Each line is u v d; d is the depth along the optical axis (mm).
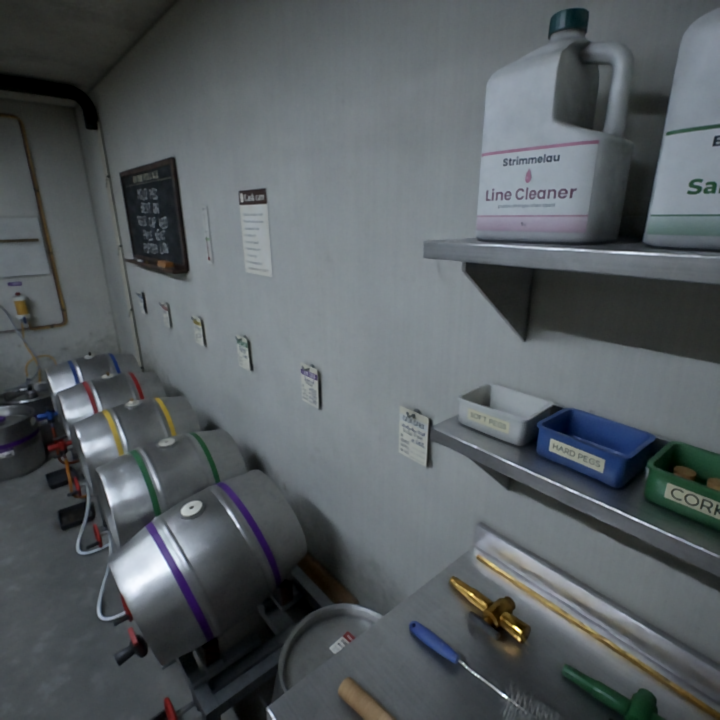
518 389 894
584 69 579
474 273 699
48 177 3283
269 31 1275
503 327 891
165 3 1691
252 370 1856
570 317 783
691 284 638
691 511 564
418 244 1015
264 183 1470
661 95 619
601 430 733
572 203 564
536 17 722
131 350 3541
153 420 2041
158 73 1952
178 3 1668
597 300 742
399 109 975
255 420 1942
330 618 1333
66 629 1813
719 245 459
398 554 1333
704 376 650
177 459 1666
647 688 737
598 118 684
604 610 832
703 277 434
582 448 657
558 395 831
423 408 1117
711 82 439
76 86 2756
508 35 762
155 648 1146
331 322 1345
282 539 1342
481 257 620
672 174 481
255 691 1571
